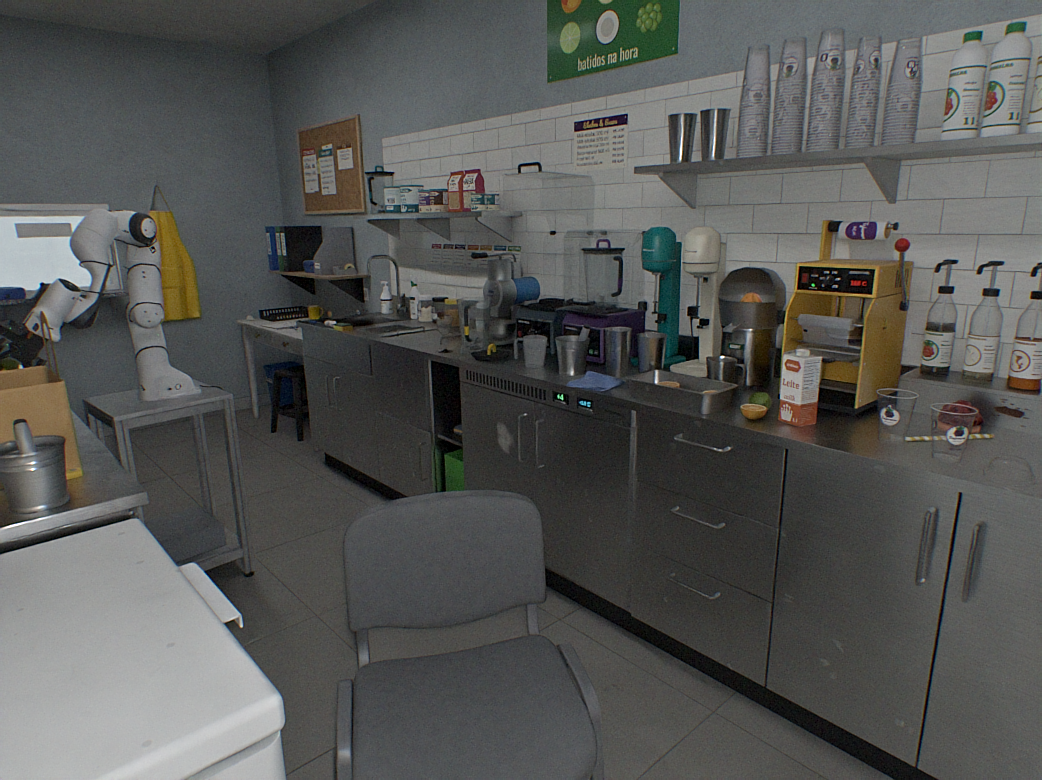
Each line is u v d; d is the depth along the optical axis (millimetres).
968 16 1817
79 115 4333
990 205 1855
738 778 1781
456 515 1604
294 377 4537
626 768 1819
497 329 3032
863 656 1701
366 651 1576
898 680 1645
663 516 2112
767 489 1820
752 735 1928
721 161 2154
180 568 1238
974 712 1527
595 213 2916
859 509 1641
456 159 3563
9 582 1162
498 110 3258
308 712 2046
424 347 3040
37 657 958
